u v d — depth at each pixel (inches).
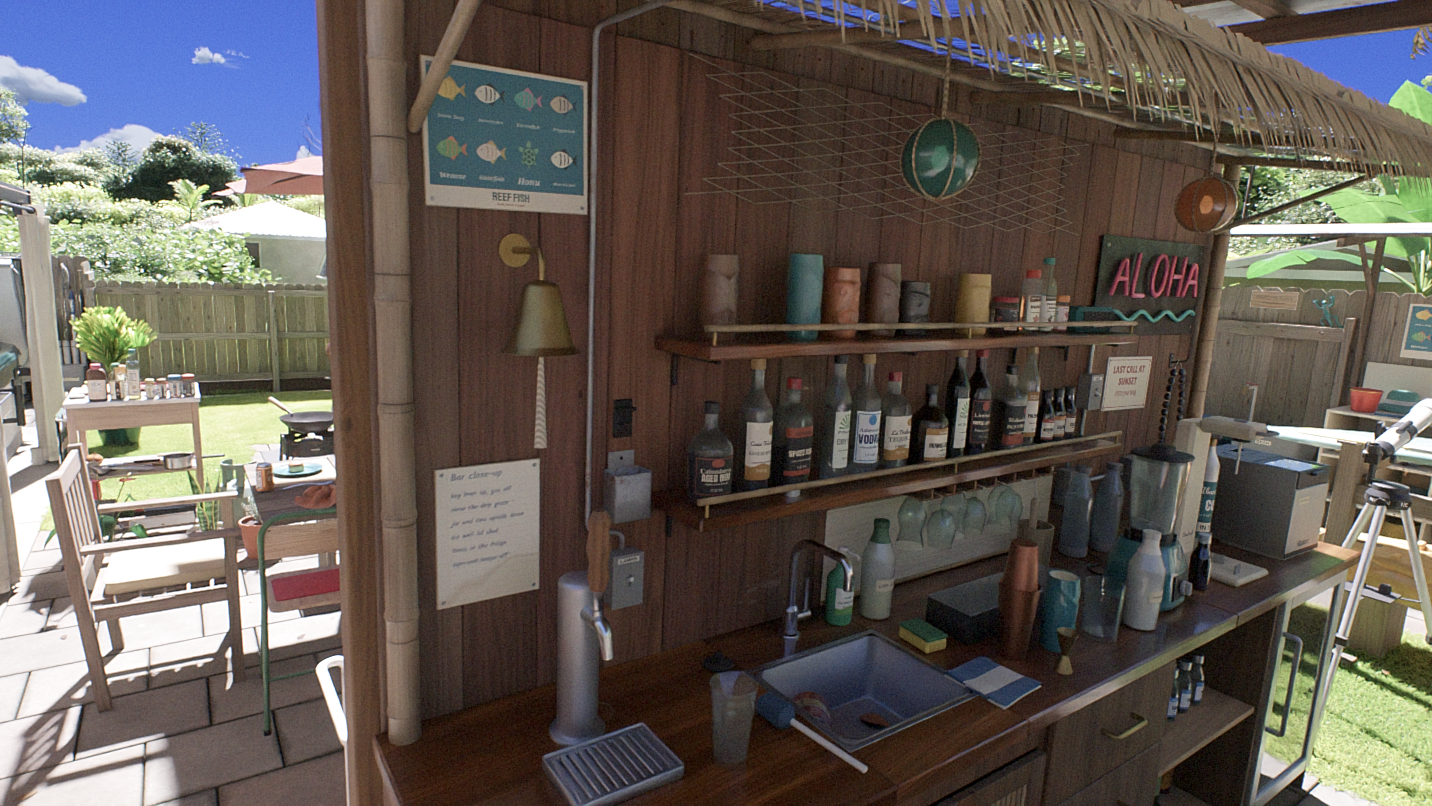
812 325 62.57
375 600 55.12
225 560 121.06
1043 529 94.30
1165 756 83.92
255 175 97.70
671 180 61.87
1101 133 96.03
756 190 66.76
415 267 51.93
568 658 54.58
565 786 49.53
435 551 56.00
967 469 78.31
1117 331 103.17
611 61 57.33
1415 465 196.71
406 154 48.57
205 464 244.99
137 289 334.67
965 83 74.57
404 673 53.56
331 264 51.08
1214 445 96.45
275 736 111.93
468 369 55.13
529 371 57.77
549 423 59.40
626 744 54.54
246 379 363.61
